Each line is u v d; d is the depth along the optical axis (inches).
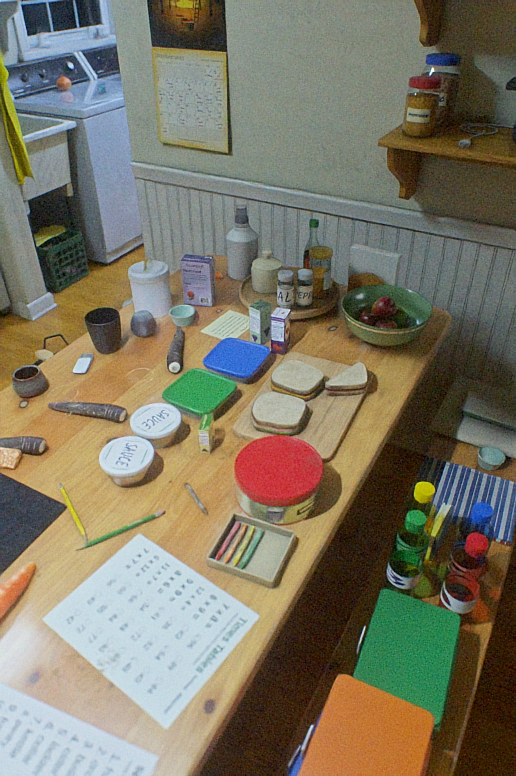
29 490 45.54
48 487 46.01
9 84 129.70
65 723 32.00
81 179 131.92
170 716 32.30
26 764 30.36
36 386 54.28
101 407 51.87
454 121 63.01
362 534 78.72
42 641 35.84
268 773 56.02
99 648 35.46
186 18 71.94
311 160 74.33
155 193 89.12
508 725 59.26
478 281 72.09
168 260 95.36
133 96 81.89
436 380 82.91
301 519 43.12
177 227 90.67
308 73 68.57
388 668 42.41
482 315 74.25
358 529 79.39
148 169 86.45
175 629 36.43
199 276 66.18
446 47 60.30
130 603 37.88
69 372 58.25
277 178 78.04
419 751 34.49
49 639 35.94
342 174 73.35
